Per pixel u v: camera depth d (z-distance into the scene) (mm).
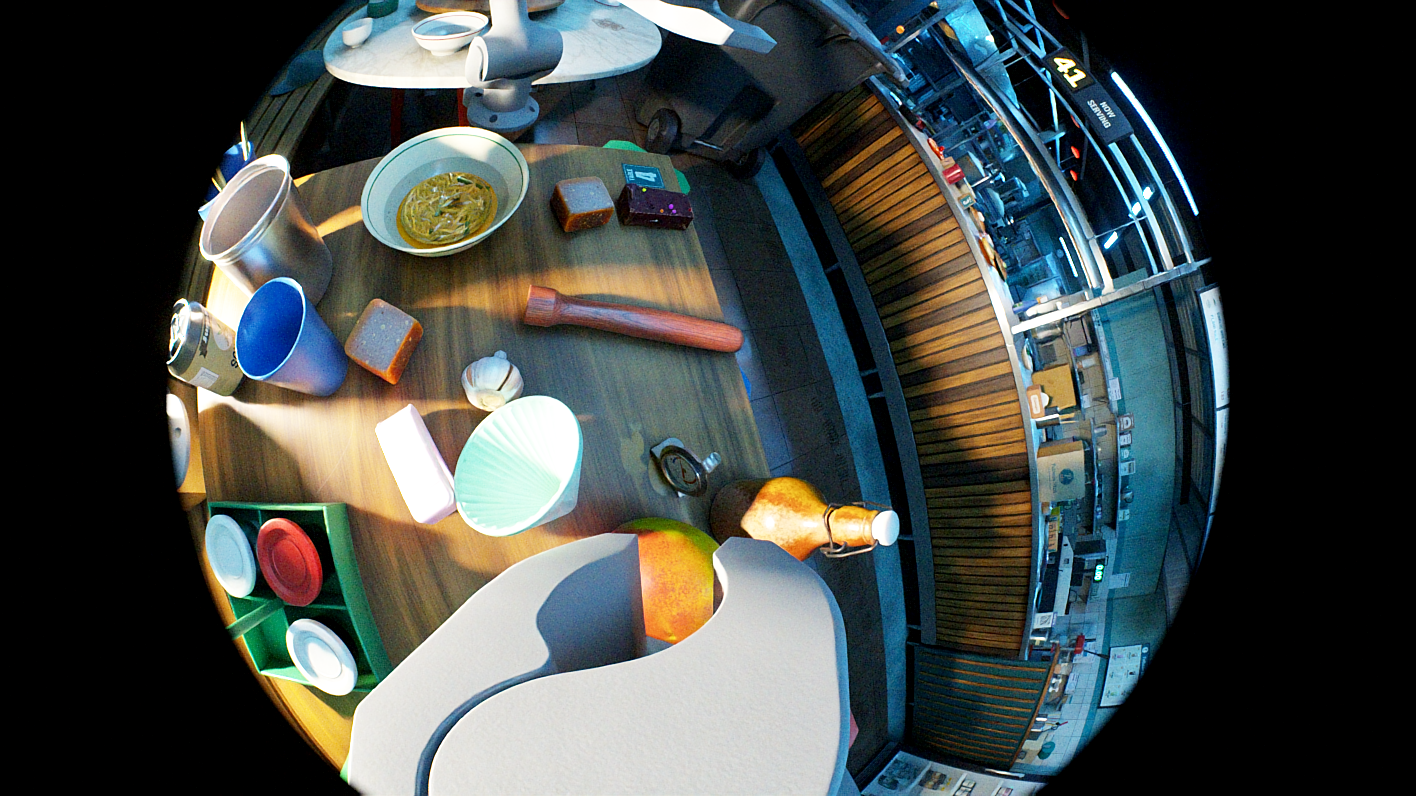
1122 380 1615
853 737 608
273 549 103
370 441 215
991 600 1187
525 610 53
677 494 353
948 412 1395
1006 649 1047
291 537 118
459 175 261
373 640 154
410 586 203
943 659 1392
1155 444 1255
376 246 237
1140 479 1401
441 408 258
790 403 1519
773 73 990
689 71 1007
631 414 352
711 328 384
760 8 662
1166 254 421
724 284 1476
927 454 1530
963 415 1329
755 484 338
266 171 81
